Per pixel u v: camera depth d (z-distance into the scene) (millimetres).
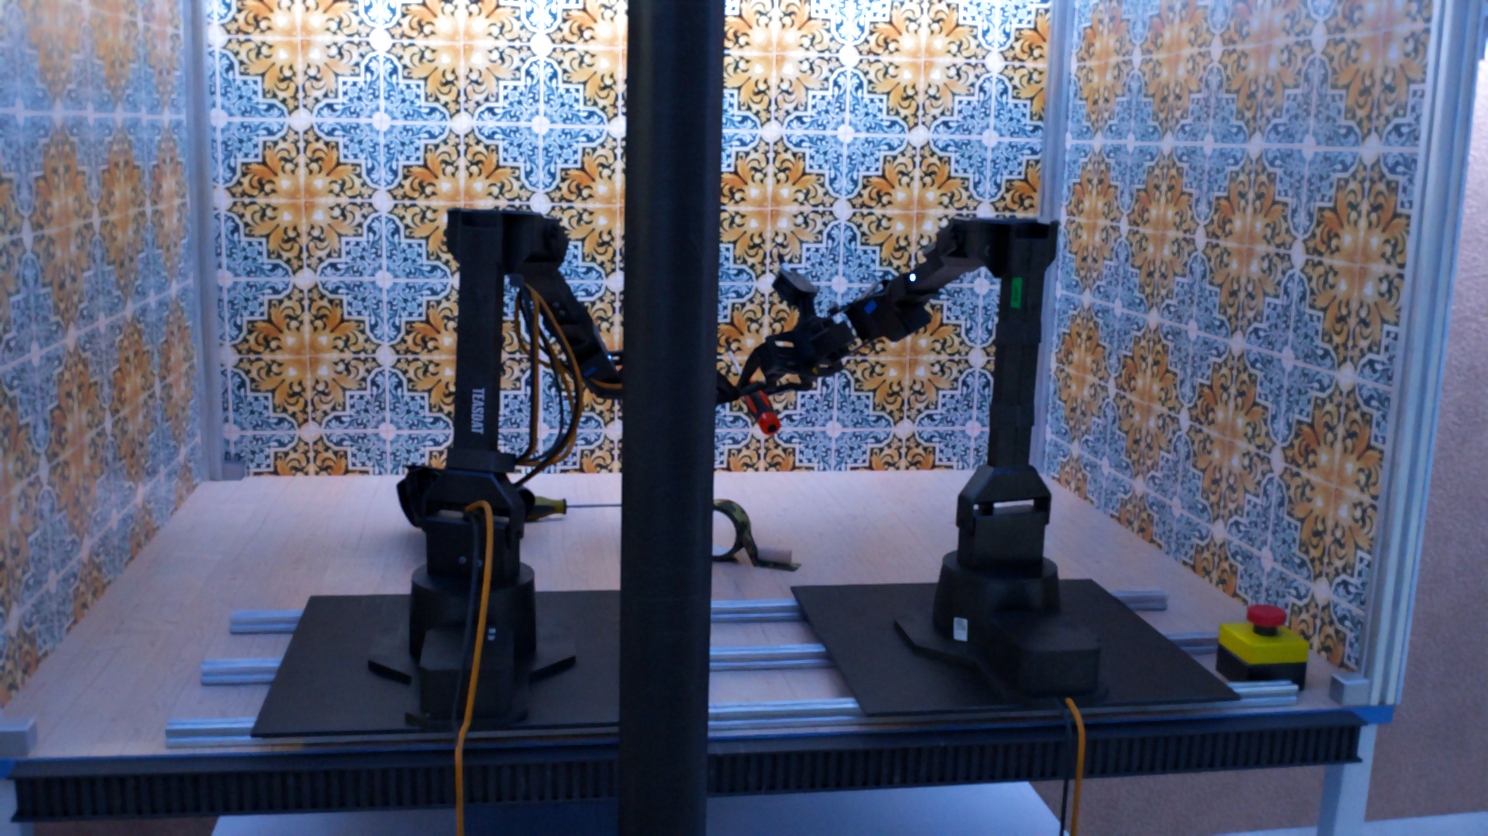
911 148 2295
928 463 2409
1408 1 1399
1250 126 1715
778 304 2313
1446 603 2748
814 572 1827
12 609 1353
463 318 1390
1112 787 2695
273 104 2128
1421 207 1343
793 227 2291
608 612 1573
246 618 1542
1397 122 1421
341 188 2169
